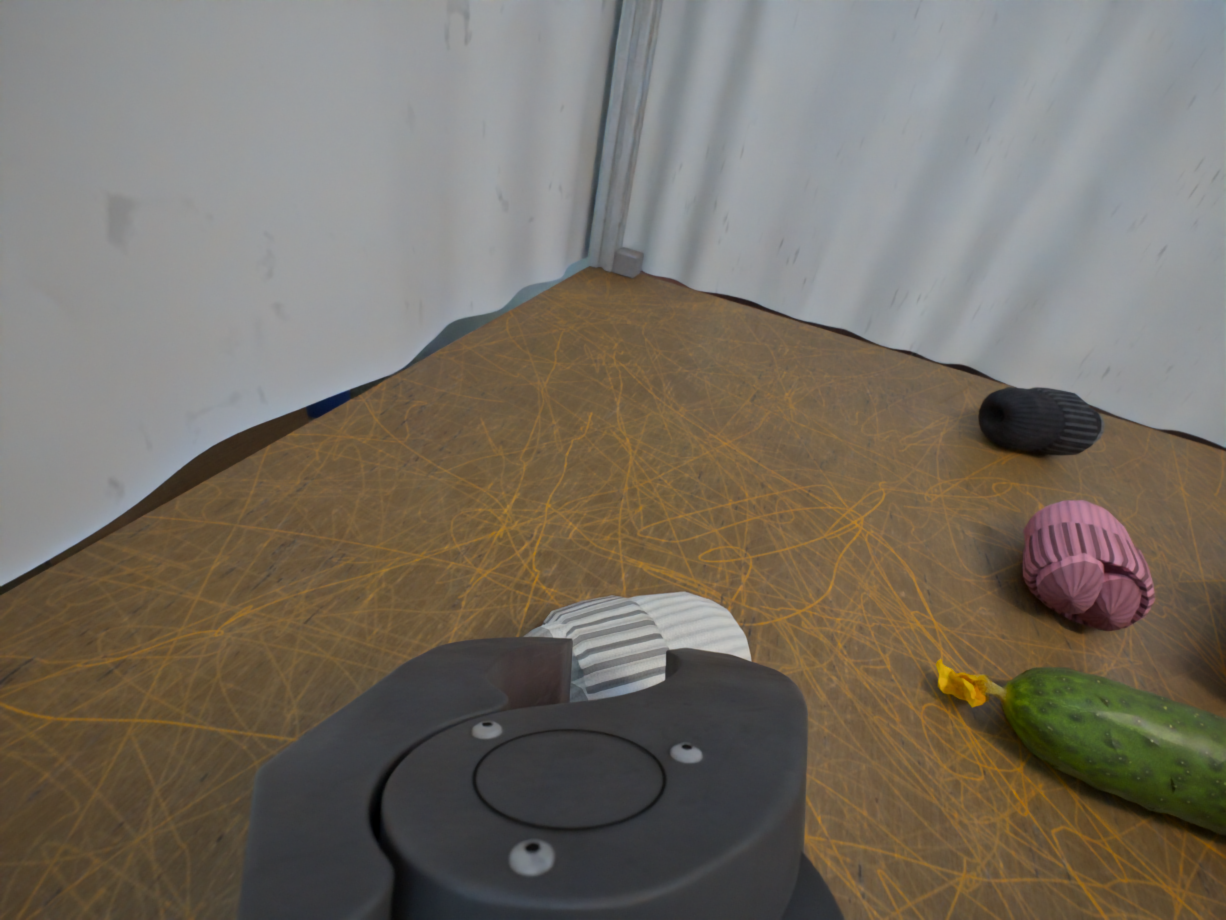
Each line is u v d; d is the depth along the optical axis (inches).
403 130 13.94
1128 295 21.68
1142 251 20.67
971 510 15.92
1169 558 15.71
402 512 12.03
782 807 2.46
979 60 19.96
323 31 11.15
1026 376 23.98
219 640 9.06
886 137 21.86
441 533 11.74
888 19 20.17
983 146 20.75
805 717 3.58
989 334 24.38
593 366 18.99
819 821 8.42
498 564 11.34
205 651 8.88
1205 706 11.56
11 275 8.08
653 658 7.80
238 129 10.49
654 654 7.84
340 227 13.18
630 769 2.68
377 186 13.60
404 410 15.05
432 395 15.87
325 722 3.02
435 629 9.90
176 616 9.26
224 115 10.20
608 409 16.91
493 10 15.60
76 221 8.75
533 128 19.86
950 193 21.87
